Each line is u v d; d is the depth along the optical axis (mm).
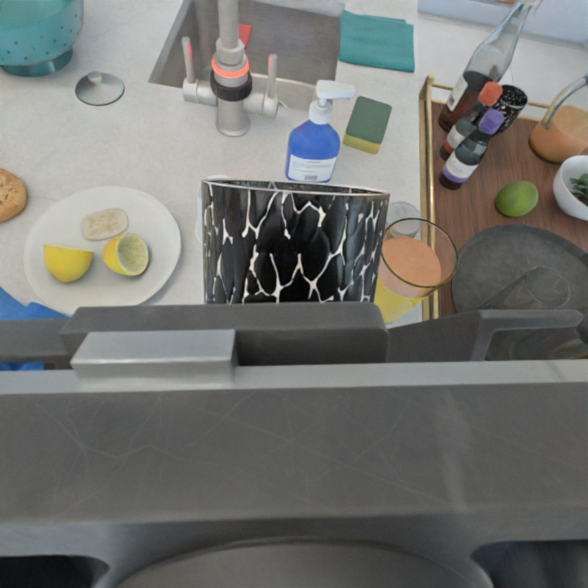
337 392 55
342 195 120
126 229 547
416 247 460
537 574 68
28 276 491
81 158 597
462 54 2350
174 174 605
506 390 56
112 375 56
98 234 534
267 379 58
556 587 63
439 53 2329
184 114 660
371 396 55
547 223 815
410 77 769
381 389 56
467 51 2369
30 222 542
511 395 55
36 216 547
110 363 55
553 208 835
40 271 500
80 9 608
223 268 133
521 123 939
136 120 642
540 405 54
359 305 66
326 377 59
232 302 134
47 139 605
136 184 589
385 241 457
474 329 73
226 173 617
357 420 51
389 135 694
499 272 744
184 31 837
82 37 710
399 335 122
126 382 57
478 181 843
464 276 731
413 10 868
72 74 669
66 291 496
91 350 56
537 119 949
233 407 53
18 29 542
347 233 125
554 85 2324
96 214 547
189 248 553
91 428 50
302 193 117
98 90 649
